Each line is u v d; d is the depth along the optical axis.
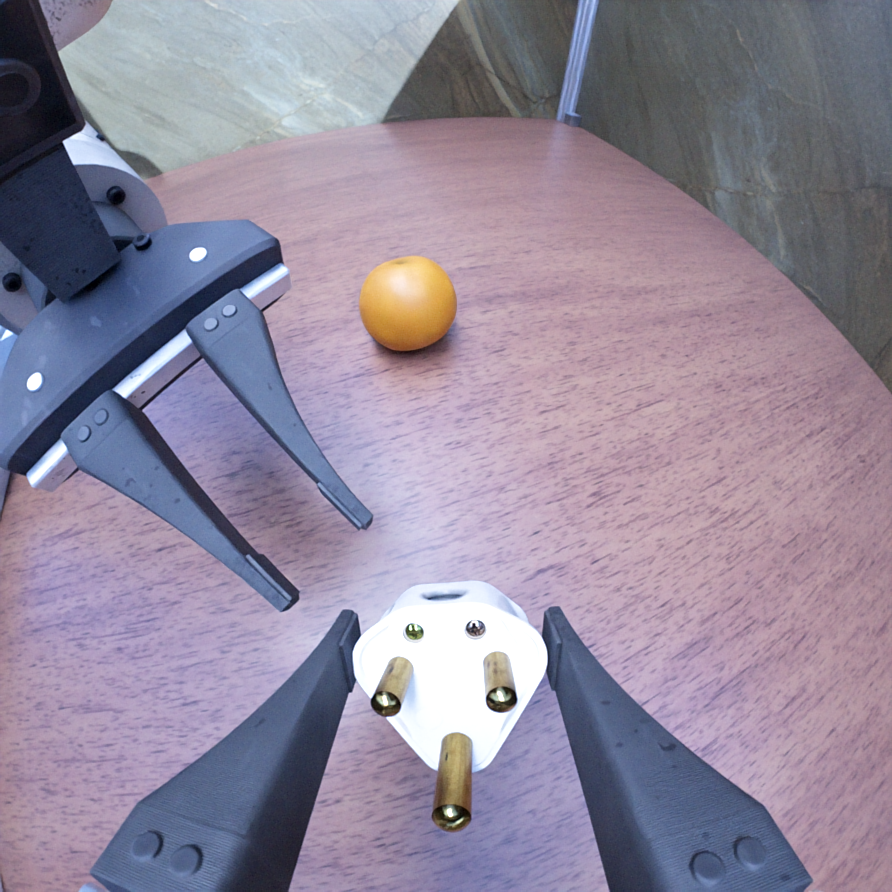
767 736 0.146
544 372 0.276
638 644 0.180
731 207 0.447
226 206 0.418
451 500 0.222
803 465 0.244
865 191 0.258
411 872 0.117
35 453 0.071
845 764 0.127
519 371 0.275
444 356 0.279
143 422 0.088
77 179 0.058
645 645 0.180
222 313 0.093
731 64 0.329
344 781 0.140
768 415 0.269
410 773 0.145
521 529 0.214
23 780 0.104
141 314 0.083
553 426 0.252
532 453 0.240
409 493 0.223
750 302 0.356
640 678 0.170
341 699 0.077
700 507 0.224
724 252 0.414
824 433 0.263
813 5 0.193
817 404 0.281
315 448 0.092
